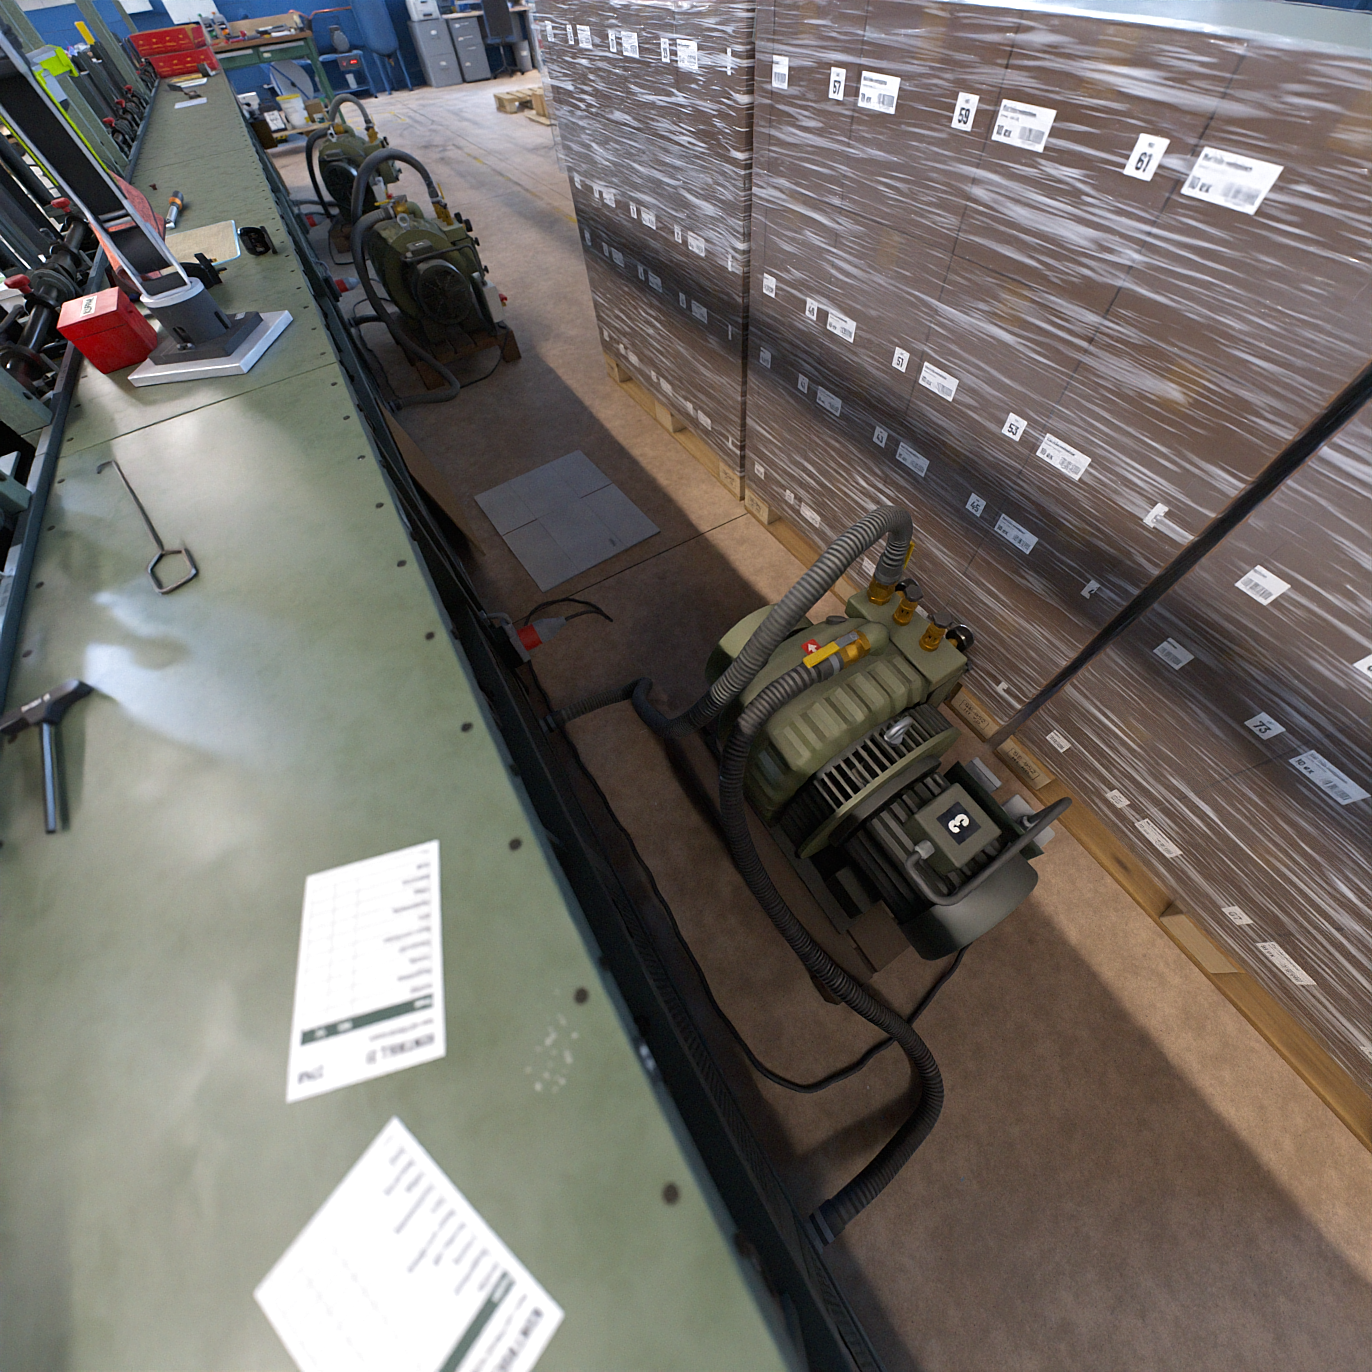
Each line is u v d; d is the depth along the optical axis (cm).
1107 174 60.8
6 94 55.6
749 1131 89.2
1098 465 79.8
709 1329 24.8
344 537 57.3
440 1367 24.0
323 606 51.7
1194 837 95.4
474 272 246.1
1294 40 44.4
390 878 37.2
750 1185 61.8
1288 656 68.7
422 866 37.7
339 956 34.4
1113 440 75.5
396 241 214.2
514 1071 30.9
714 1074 88.0
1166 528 75.1
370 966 34.1
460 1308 25.2
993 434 92.8
